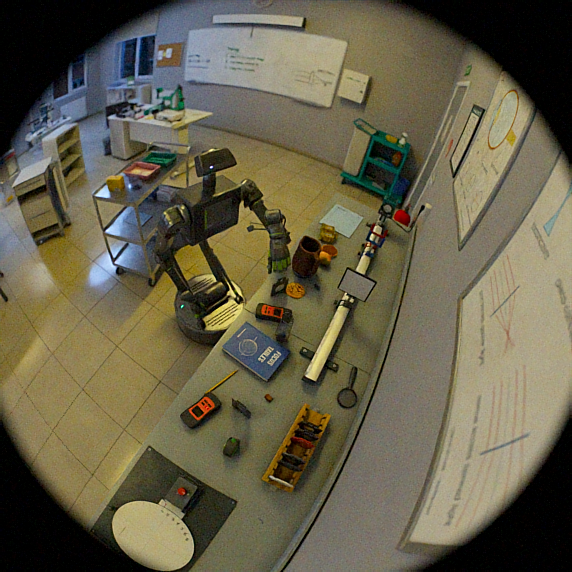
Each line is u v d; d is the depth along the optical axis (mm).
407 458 496
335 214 1815
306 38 2800
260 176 3615
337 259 1549
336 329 1207
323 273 1463
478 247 662
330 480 790
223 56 3442
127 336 1914
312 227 1690
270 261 1160
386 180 3963
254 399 1001
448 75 2342
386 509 418
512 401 276
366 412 993
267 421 955
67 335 1774
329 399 1047
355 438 926
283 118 3986
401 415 673
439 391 543
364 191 3869
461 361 503
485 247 612
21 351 1536
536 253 347
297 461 831
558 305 249
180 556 539
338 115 3579
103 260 2310
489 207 654
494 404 317
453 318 662
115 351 1815
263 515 722
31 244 2242
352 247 1639
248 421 943
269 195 3344
